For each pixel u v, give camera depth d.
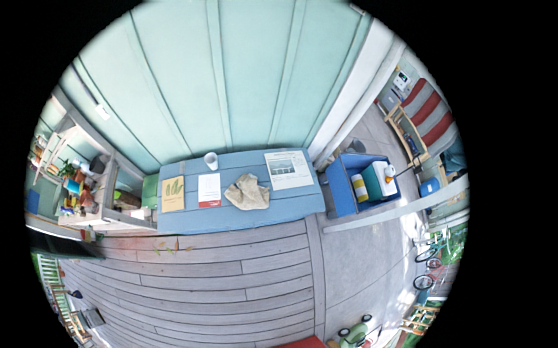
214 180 0.901
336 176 1.097
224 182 0.899
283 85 0.529
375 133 1.855
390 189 0.908
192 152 0.992
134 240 1.284
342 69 0.369
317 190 0.893
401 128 1.802
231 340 1.001
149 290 1.130
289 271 1.244
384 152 1.727
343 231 1.347
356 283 1.161
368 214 1.400
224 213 0.845
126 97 0.382
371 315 0.889
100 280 1.057
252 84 0.530
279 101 0.635
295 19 0.168
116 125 0.504
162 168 0.929
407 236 1.281
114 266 1.162
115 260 1.188
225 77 0.472
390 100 1.674
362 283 1.152
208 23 0.186
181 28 0.179
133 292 1.094
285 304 1.142
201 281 1.205
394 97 1.475
